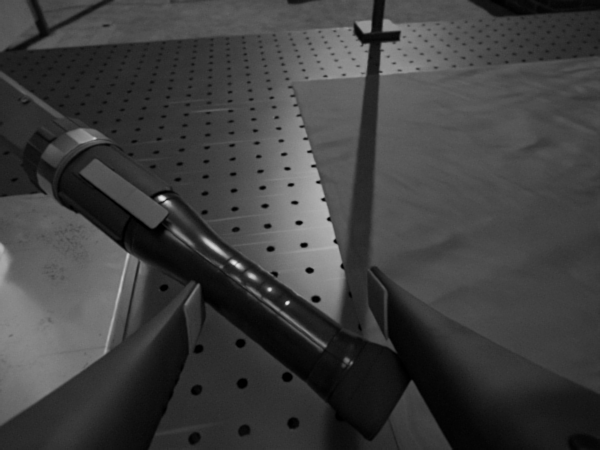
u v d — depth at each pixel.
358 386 0.128
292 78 0.534
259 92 0.505
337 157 0.391
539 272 0.280
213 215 0.334
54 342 0.229
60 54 0.621
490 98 0.476
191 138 0.426
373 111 0.459
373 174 0.369
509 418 0.068
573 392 0.071
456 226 0.316
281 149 0.406
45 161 0.172
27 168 0.180
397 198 0.343
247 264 0.156
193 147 0.413
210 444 0.204
